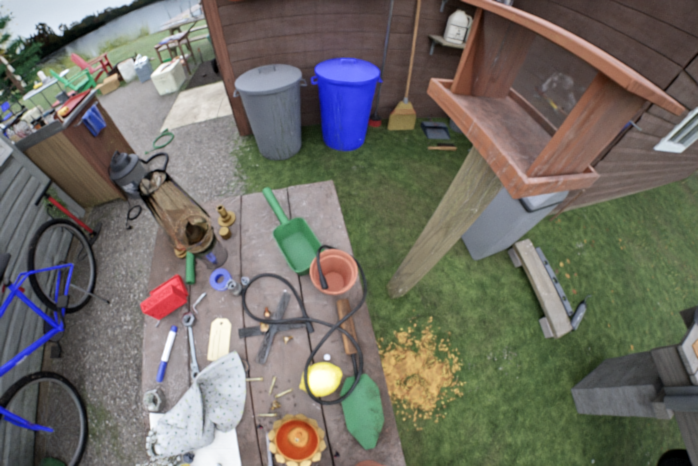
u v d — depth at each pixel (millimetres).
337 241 591
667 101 127
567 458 742
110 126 1545
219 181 1862
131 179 1597
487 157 358
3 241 814
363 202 1737
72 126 1114
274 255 571
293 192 672
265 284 532
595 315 1204
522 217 1013
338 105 1619
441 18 1436
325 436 368
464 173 553
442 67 1853
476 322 1270
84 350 1100
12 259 870
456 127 2218
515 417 947
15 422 444
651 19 434
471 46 357
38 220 1120
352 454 349
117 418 915
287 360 447
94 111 1271
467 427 958
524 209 984
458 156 2046
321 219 624
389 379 1129
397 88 2025
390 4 1284
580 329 1168
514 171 305
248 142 2122
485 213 1279
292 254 569
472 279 1418
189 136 2232
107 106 2995
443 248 803
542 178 296
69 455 715
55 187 1294
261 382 422
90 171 1399
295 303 511
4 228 829
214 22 1241
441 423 986
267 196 594
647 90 117
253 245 584
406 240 1573
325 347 462
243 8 1213
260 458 341
